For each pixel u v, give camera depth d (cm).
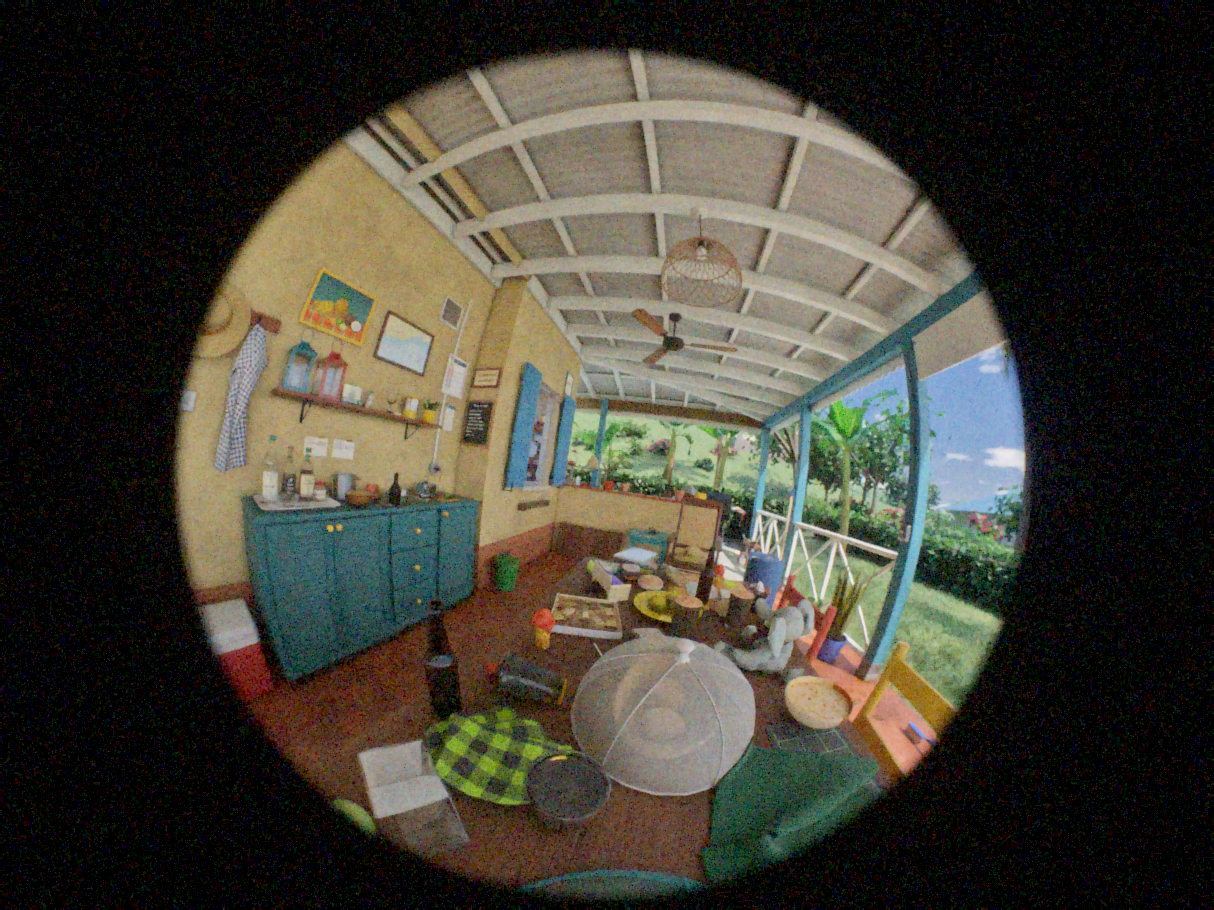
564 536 375.7
